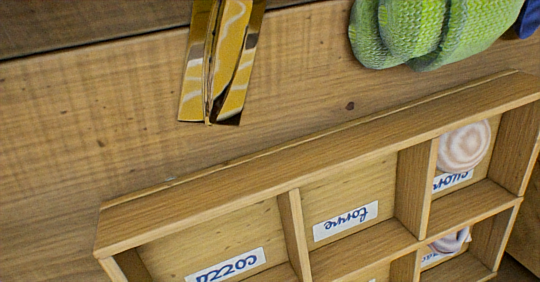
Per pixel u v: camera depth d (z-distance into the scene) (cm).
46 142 13.6
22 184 14.0
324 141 17.2
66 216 15.4
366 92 18.2
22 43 11.7
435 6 13.2
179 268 18.7
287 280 20.4
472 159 21.0
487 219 26.5
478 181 25.3
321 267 20.8
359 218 22.2
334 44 16.1
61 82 12.7
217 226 18.2
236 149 17.0
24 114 12.8
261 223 19.3
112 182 15.4
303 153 16.5
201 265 19.2
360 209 21.8
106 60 12.9
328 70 16.7
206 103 14.9
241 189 14.8
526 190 25.5
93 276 17.6
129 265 15.2
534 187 24.8
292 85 16.4
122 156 15.0
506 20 14.4
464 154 20.6
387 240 21.8
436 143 17.2
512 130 22.0
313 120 17.8
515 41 20.4
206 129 15.8
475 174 24.7
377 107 19.0
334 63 16.6
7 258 15.4
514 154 22.4
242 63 14.8
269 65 15.4
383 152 16.0
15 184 13.9
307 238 21.4
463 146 20.3
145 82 13.8
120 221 14.2
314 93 17.0
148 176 15.9
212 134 16.1
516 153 22.2
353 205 21.4
